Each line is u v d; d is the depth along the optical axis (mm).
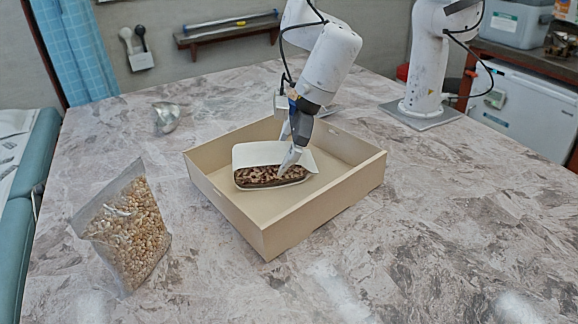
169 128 900
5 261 676
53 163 826
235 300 472
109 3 1587
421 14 743
